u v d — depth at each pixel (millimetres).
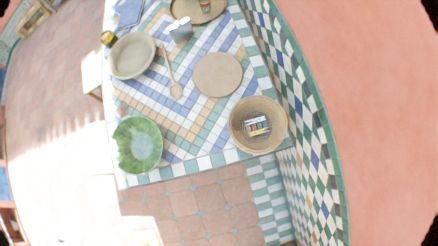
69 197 1573
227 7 902
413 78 168
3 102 2032
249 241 1389
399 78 207
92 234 1490
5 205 1260
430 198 114
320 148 621
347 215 468
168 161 796
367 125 342
